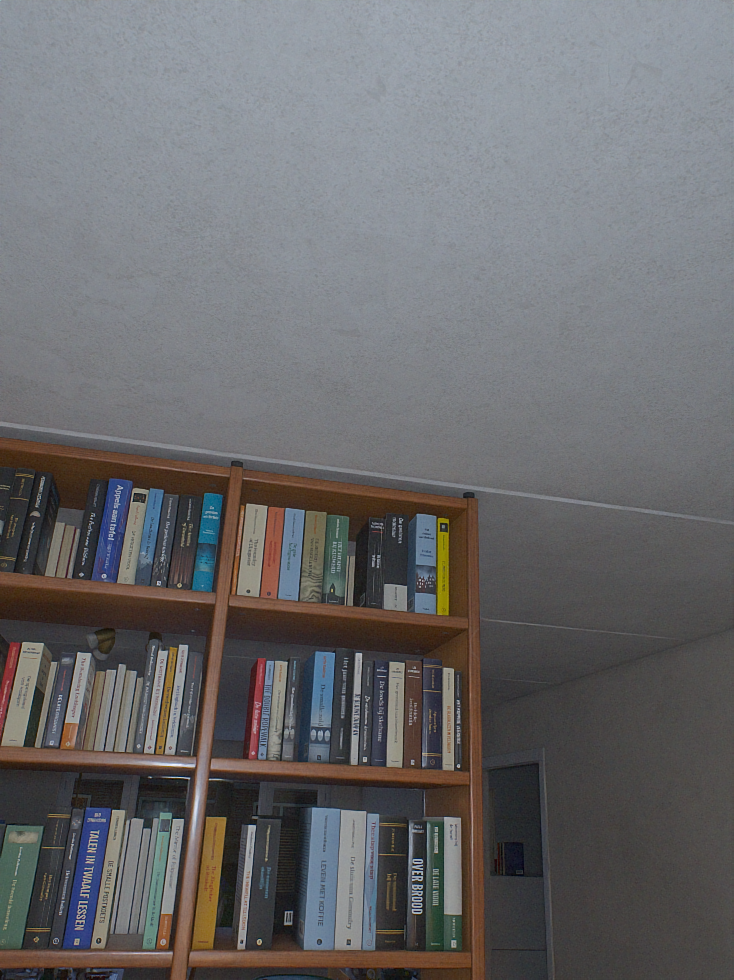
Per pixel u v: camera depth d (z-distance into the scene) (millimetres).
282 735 1614
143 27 817
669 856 3243
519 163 962
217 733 7614
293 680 1640
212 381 1470
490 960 4961
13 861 1409
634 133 915
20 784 7663
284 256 1136
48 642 3809
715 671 3106
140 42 833
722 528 2065
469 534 1845
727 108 880
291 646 3682
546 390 1453
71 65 862
